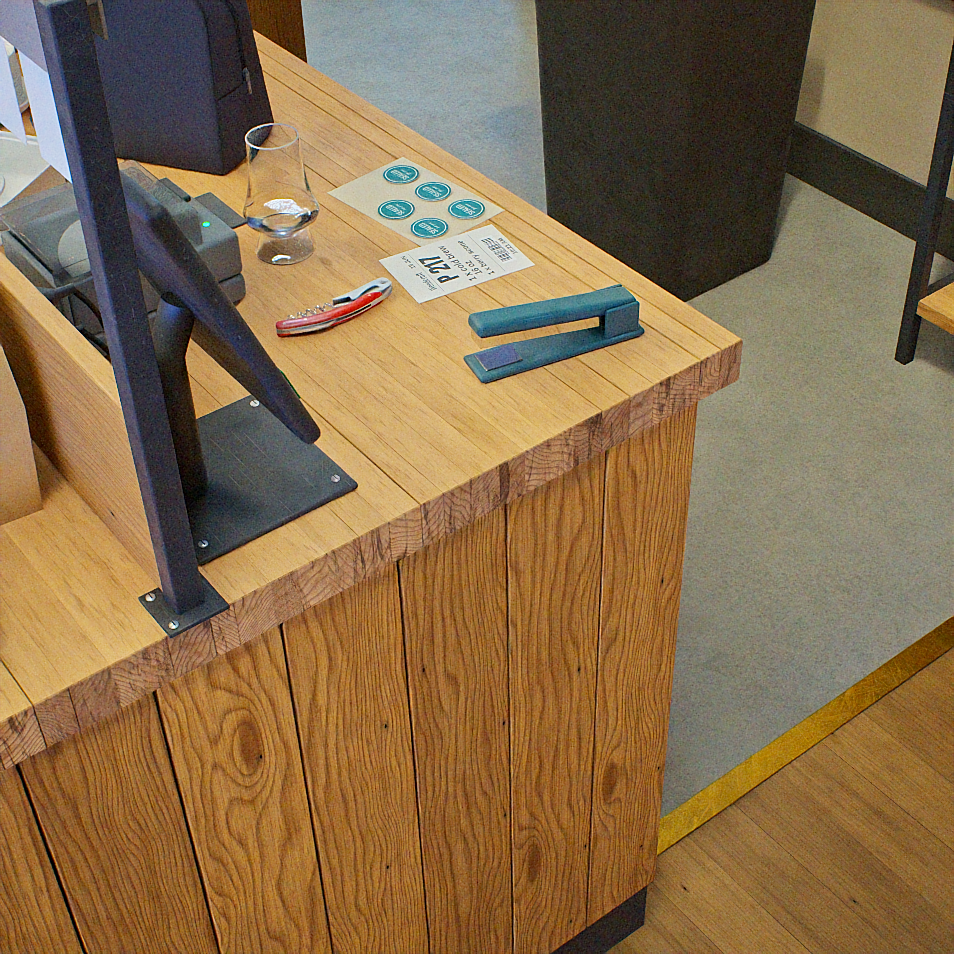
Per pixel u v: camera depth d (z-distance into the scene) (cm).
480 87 356.0
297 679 117.1
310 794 126.1
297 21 201.6
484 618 128.3
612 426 124.7
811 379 267.8
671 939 184.1
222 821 120.5
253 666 113.1
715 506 243.2
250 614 109.2
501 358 127.0
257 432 120.9
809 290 288.8
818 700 212.1
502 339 124.8
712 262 284.6
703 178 268.8
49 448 117.5
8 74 92.5
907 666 216.0
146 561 107.8
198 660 108.4
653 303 134.2
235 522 112.9
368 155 155.7
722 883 189.9
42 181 147.6
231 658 111.1
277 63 172.5
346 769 127.4
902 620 223.2
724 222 280.0
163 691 108.4
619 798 161.1
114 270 87.9
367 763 128.8
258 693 115.0
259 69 154.2
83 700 103.3
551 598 133.1
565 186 292.1
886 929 184.2
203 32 144.7
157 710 110.4
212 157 151.9
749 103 265.2
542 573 130.2
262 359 101.7
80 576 109.8
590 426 122.8
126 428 97.1
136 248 104.1
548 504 125.5
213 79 147.3
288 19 200.6
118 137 154.7
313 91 166.9
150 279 111.4
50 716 102.1
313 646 116.2
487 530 122.2
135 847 115.5
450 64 365.6
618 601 140.2
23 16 84.1
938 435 255.2
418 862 142.5
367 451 119.7
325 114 162.7
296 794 124.8
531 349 128.1
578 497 127.6
